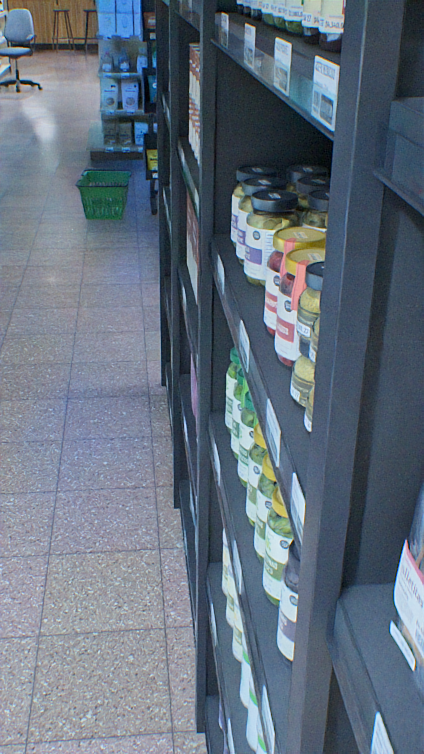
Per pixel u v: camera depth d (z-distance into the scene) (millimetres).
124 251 4781
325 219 968
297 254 831
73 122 8668
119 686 1895
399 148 393
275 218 1029
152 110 5208
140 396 3171
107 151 6949
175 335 2254
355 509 530
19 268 4491
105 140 7056
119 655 1980
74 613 2106
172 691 1884
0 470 2697
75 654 1981
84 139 7834
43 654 1980
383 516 535
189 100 1906
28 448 2821
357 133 410
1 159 6986
